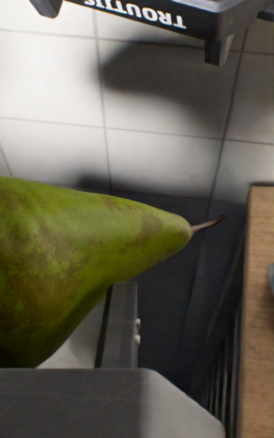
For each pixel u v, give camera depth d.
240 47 0.388
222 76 0.414
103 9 0.206
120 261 0.175
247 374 0.439
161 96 0.441
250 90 0.424
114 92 0.444
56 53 0.414
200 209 0.587
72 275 0.162
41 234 0.156
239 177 0.527
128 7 0.197
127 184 0.561
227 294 0.690
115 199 0.183
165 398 0.109
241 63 0.401
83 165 0.541
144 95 0.443
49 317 0.156
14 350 0.153
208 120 0.460
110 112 0.466
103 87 0.440
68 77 0.435
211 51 0.246
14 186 0.162
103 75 0.428
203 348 0.929
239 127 0.463
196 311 0.856
